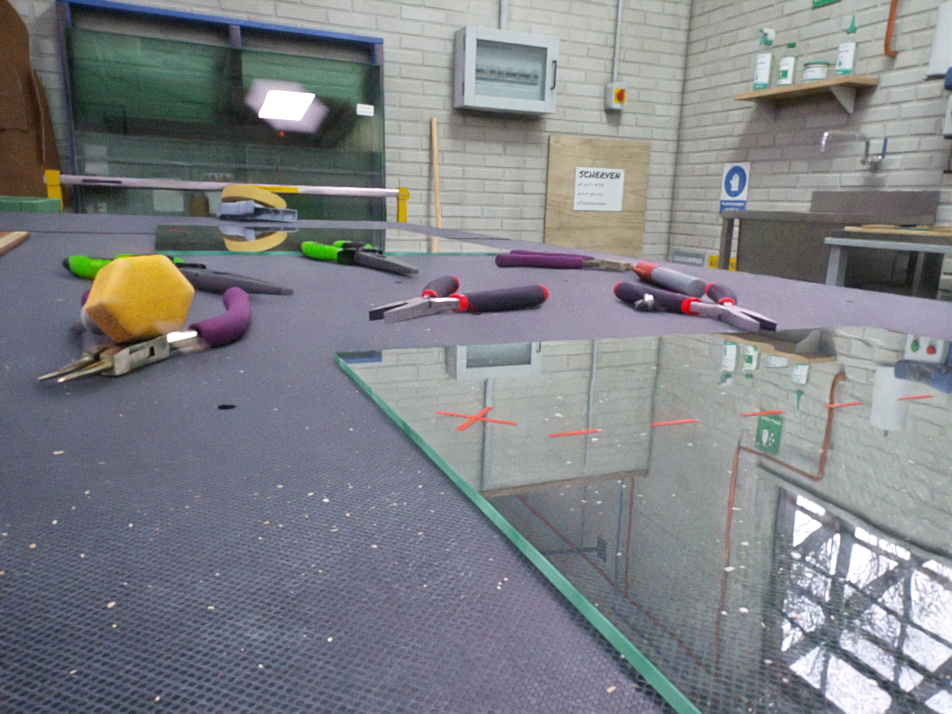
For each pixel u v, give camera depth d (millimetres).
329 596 122
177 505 154
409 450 192
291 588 124
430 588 126
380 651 108
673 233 4088
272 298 452
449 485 169
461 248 895
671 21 3839
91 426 203
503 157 3629
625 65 3787
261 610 118
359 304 441
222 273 470
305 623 114
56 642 108
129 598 120
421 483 170
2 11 2686
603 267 714
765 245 2868
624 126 3864
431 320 395
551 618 118
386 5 3261
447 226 3586
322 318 388
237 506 155
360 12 3226
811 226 2661
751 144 3520
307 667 104
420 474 175
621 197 3918
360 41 3159
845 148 3048
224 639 110
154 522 146
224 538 141
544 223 3787
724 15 3655
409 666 105
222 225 1303
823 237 2571
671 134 3984
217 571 129
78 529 143
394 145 3402
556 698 99
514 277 626
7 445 187
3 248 648
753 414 225
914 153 2781
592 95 3749
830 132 2785
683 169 3980
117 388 242
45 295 430
